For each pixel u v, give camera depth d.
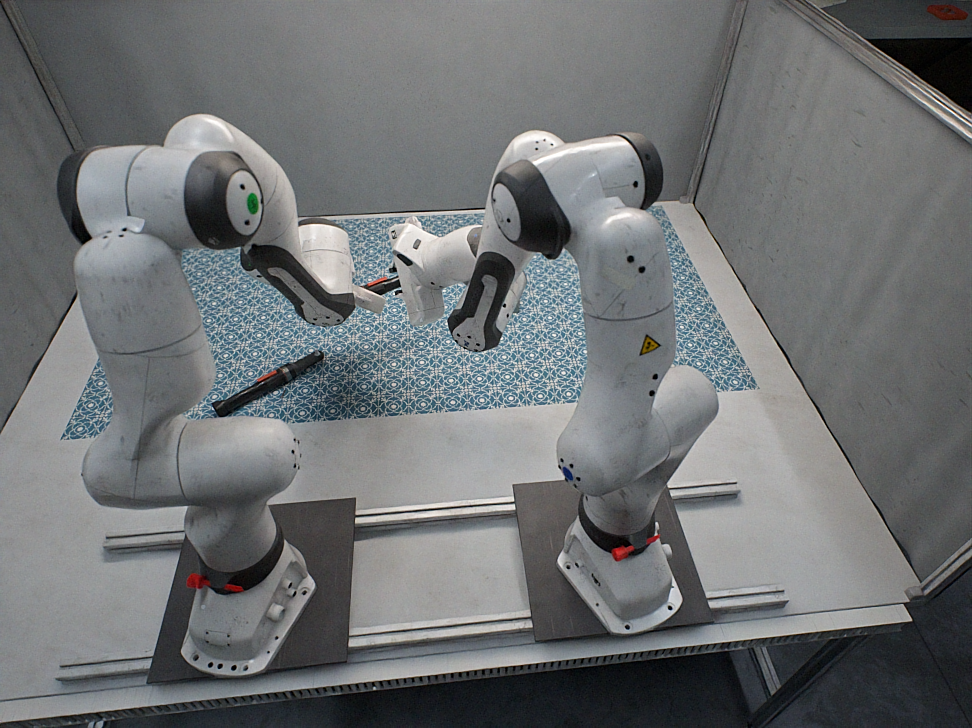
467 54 1.593
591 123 1.763
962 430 0.995
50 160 1.527
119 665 0.952
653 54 1.641
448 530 1.155
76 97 1.559
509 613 1.019
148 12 1.449
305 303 1.008
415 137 1.734
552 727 1.715
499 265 0.924
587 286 0.728
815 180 1.336
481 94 1.668
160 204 0.650
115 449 0.728
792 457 1.287
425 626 1.002
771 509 1.200
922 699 1.783
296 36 1.517
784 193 1.451
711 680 1.807
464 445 1.291
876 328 1.177
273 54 1.539
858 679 1.818
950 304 1.002
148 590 1.065
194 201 0.644
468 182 1.853
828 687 1.801
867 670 1.835
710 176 1.840
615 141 0.746
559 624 1.003
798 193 1.401
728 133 1.711
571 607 1.022
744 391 1.412
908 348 1.101
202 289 1.621
